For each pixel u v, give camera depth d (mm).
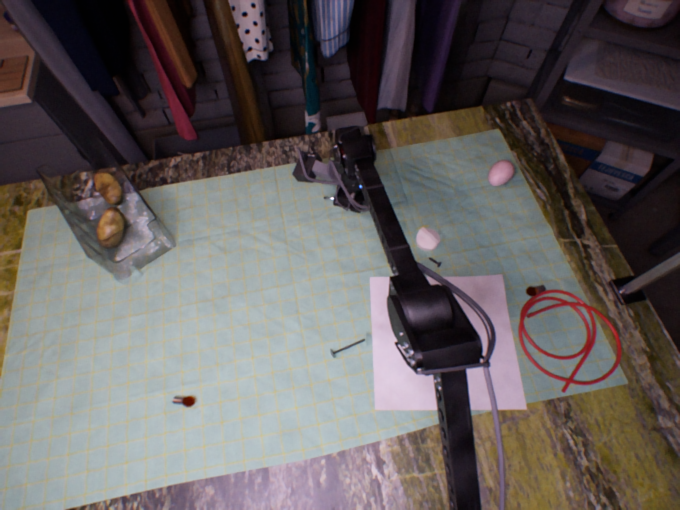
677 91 1479
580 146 1754
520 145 1129
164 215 1040
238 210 1044
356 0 1351
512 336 887
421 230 977
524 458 781
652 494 751
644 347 873
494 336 535
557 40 1813
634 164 1718
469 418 489
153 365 869
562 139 1761
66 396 843
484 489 759
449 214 1030
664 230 1958
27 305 934
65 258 988
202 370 863
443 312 532
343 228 1016
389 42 1296
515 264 965
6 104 1204
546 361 862
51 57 1046
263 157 1122
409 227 1014
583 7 1381
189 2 1391
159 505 754
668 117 1617
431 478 768
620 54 1572
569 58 1437
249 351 880
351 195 942
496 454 785
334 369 861
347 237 1004
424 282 559
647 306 915
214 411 826
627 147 1759
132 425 816
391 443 796
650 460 776
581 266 961
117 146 1345
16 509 753
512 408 821
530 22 1851
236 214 1038
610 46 1593
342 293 938
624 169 1754
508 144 1131
